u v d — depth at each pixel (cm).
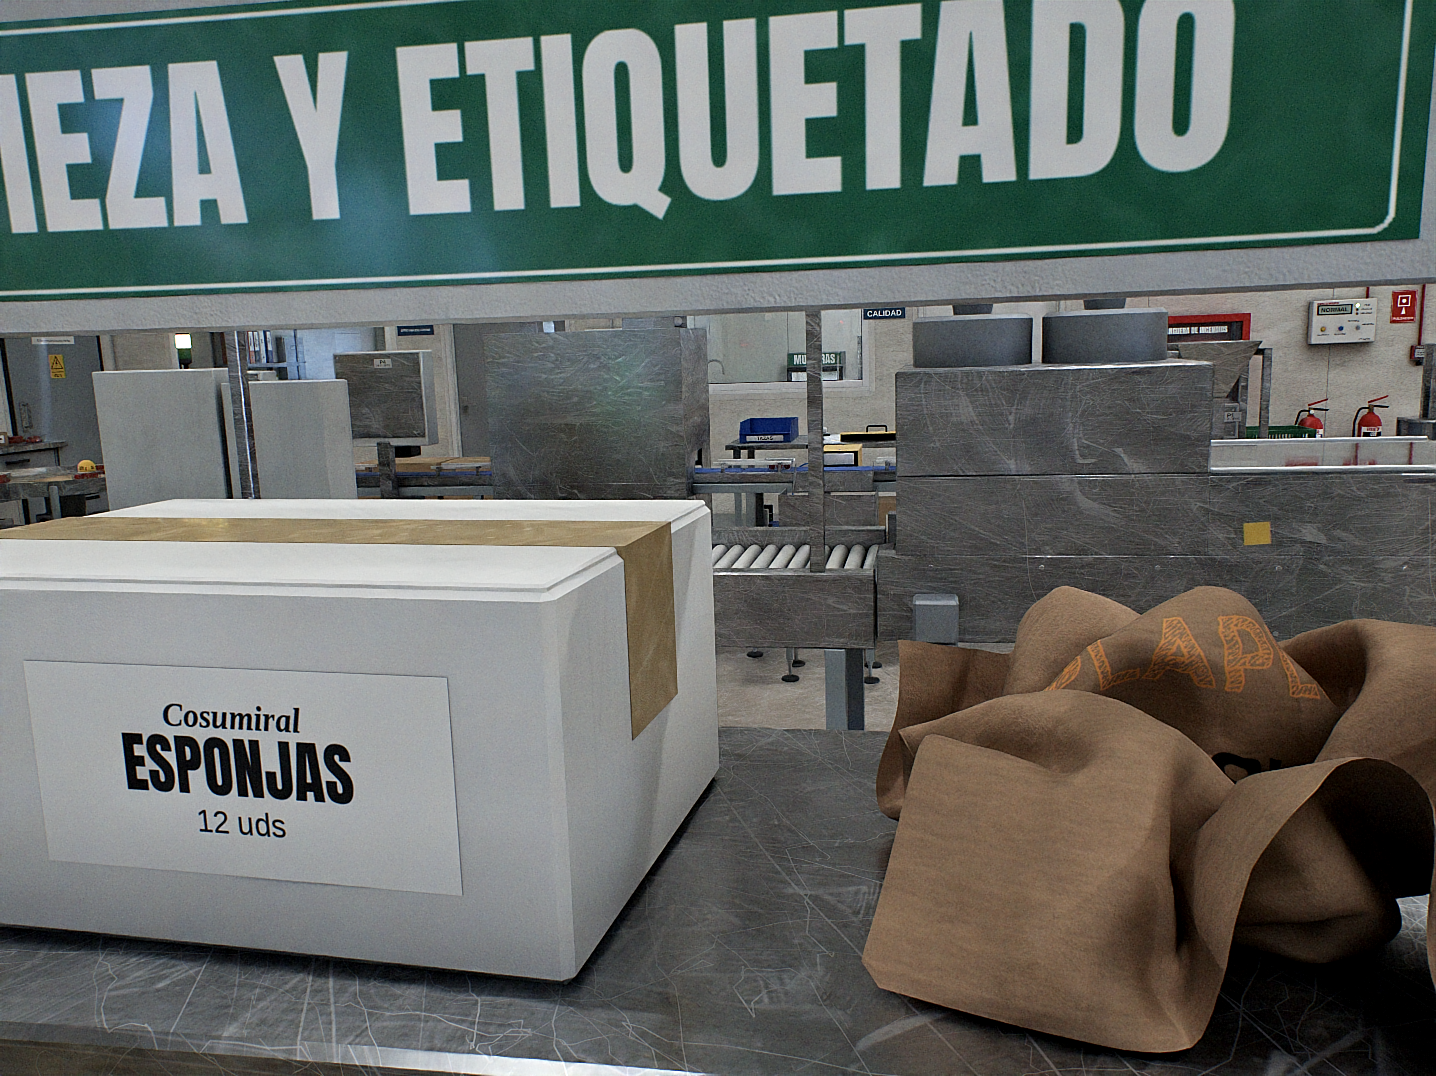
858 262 43.4
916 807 31.4
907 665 40.1
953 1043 28.1
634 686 35.3
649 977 31.4
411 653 30.3
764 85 43.0
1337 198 40.2
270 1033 29.5
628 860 35.1
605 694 33.0
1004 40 41.2
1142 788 28.8
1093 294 42.2
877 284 43.5
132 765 33.1
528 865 30.5
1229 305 788.3
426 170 45.9
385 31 45.2
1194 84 40.4
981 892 29.5
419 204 46.1
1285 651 38.7
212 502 48.2
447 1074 28.2
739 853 38.7
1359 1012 29.0
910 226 42.9
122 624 32.4
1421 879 32.8
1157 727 30.4
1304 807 28.4
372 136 46.0
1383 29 39.1
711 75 43.2
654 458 508.9
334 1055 28.8
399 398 536.1
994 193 42.2
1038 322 817.8
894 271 43.3
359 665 30.7
